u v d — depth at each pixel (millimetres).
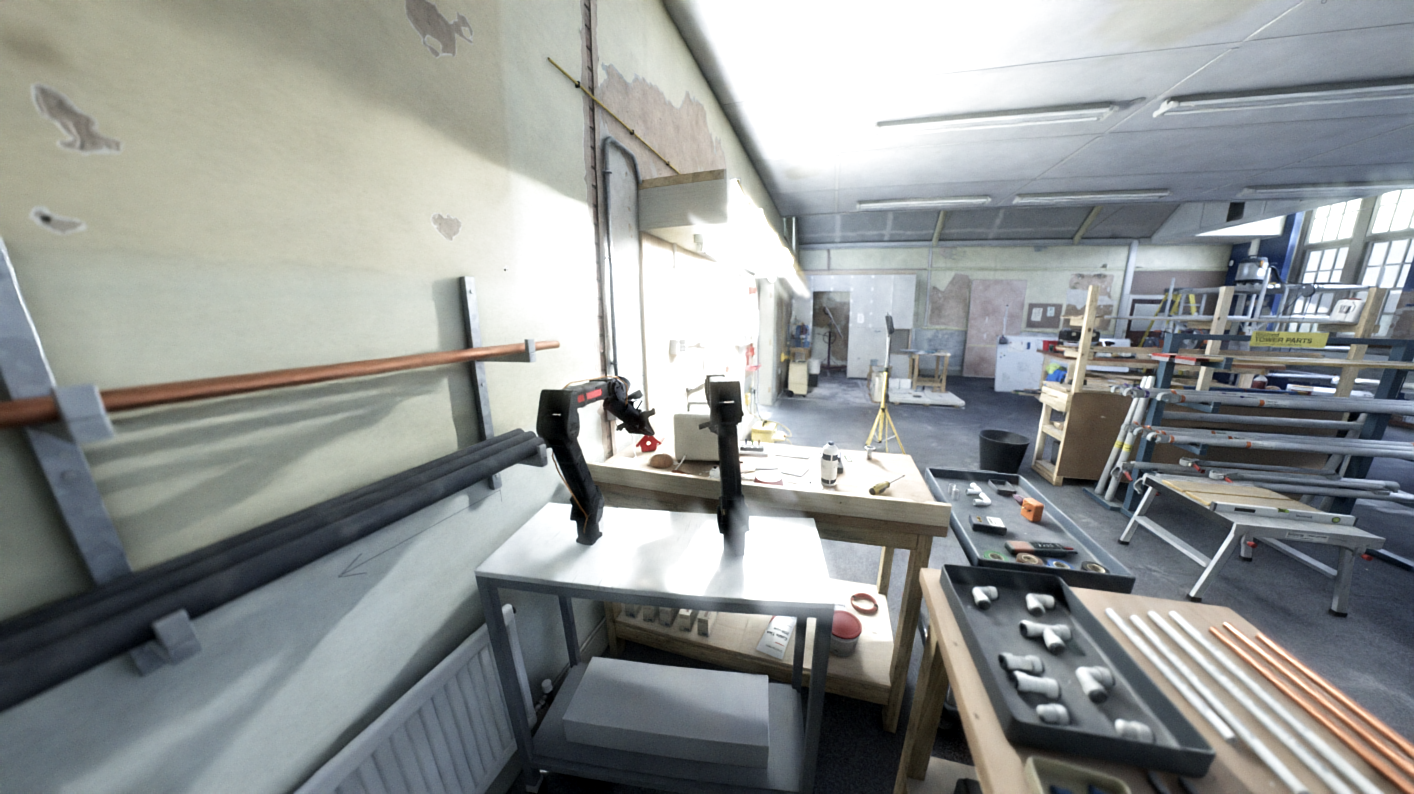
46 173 368
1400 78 2036
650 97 1769
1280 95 2200
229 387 416
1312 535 1528
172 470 476
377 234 717
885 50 2160
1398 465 3297
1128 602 715
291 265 591
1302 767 419
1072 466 3048
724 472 963
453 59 828
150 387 377
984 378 8722
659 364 2047
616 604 1552
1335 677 1315
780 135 3346
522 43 1014
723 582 839
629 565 898
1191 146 3122
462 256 910
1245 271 5411
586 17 1275
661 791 1096
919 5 1804
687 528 1064
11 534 362
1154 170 3699
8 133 345
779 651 1369
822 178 4456
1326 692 507
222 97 493
